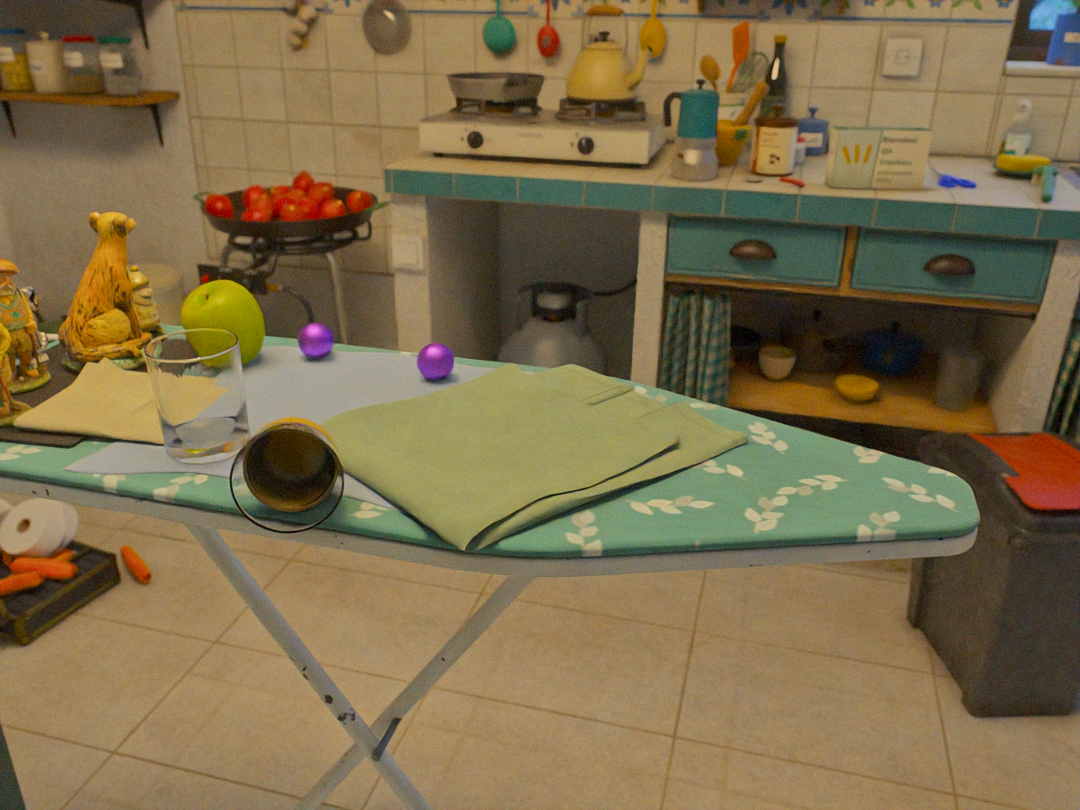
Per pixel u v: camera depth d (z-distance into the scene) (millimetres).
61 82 2822
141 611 2104
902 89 2368
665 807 1613
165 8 2835
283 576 2234
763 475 850
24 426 903
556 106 2620
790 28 2381
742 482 837
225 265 2527
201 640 2013
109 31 2917
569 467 842
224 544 1046
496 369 1039
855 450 898
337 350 1132
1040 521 1602
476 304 2678
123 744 1735
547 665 1949
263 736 1757
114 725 1779
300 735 1760
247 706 1830
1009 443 1822
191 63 2871
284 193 2572
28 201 3258
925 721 1810
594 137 2162
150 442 892
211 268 2325
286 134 2879
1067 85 2266
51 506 2182
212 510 808
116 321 1041
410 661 1957
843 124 2437
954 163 2301
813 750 1738
